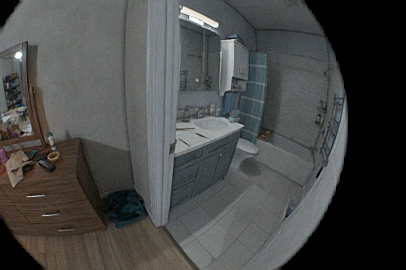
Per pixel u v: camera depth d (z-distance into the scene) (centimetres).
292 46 124.1
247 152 148.8
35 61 55.3
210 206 119.3
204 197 133.1
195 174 105.9
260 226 76.9
